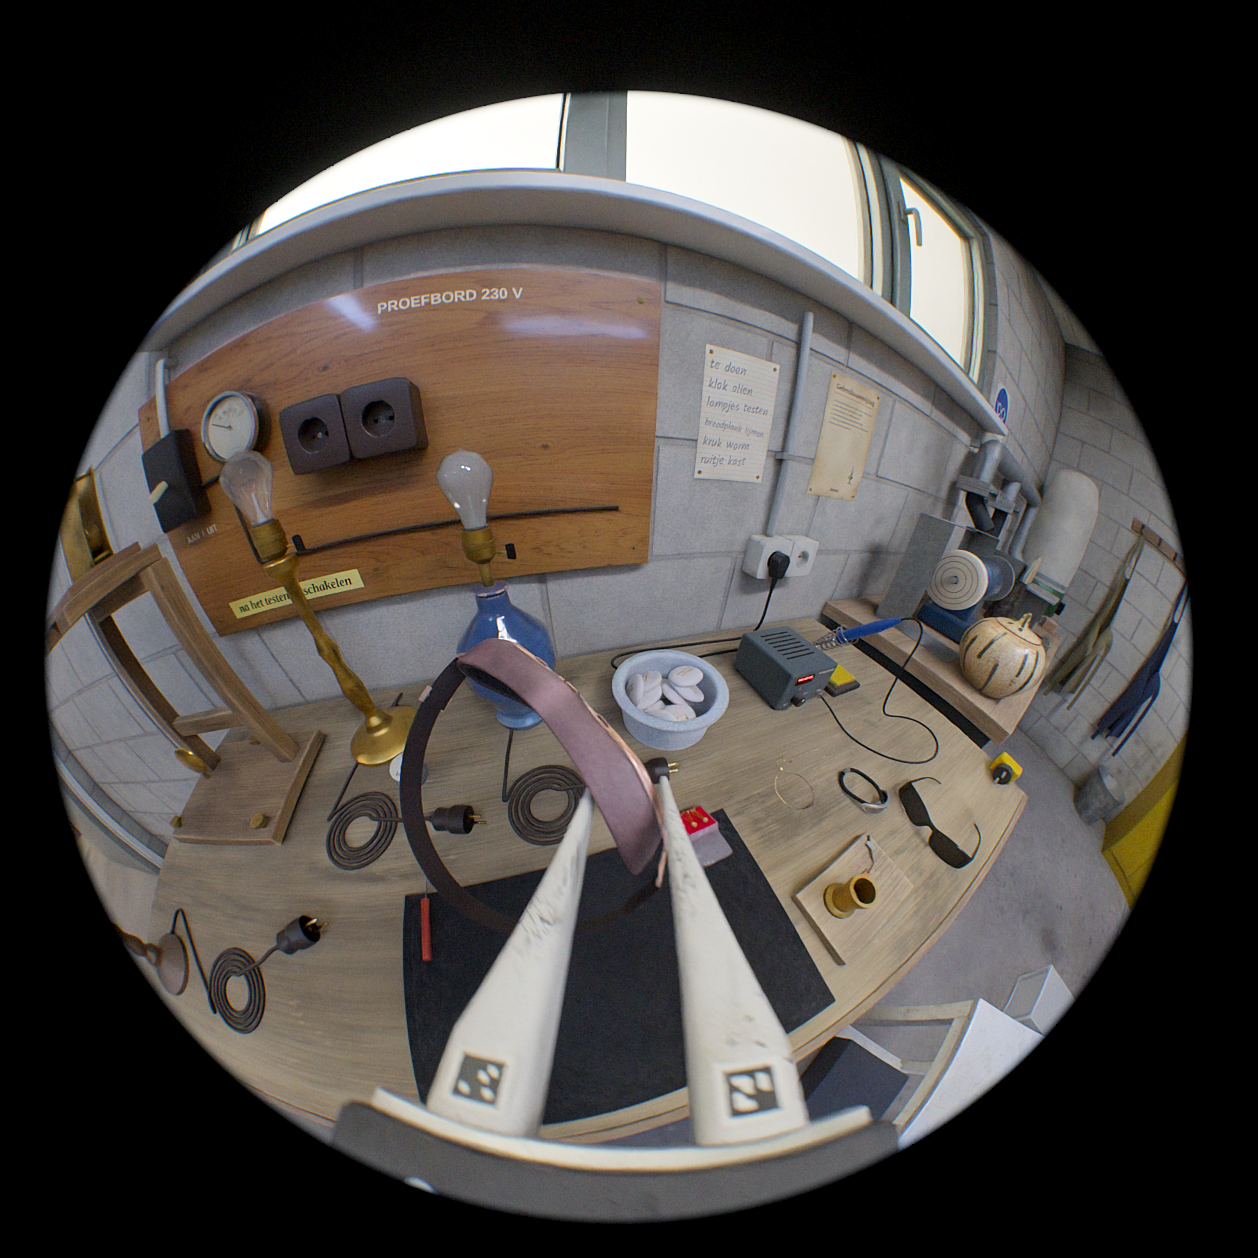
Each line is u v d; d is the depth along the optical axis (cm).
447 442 30.8
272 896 20.0
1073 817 66.9
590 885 27.3
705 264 24.5
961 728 45.6
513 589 48.1
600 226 18.8
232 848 22.3
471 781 37.2
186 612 17.5
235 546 26.0
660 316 27.6
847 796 34.9
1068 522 65.3
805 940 21.9
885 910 21.7
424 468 31.7
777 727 45.6
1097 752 67.7
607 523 44.0
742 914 24.6
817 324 31.9
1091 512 51.4
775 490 50.8
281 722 42.0
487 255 19.0
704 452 42.9
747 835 31.9
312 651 41.5
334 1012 13.0
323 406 20.2
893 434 48.4
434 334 22.6
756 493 50.2
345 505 30.4
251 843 22.6
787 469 46.4
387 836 29.4
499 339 25.3
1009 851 71.8
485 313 22.8
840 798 34.8
